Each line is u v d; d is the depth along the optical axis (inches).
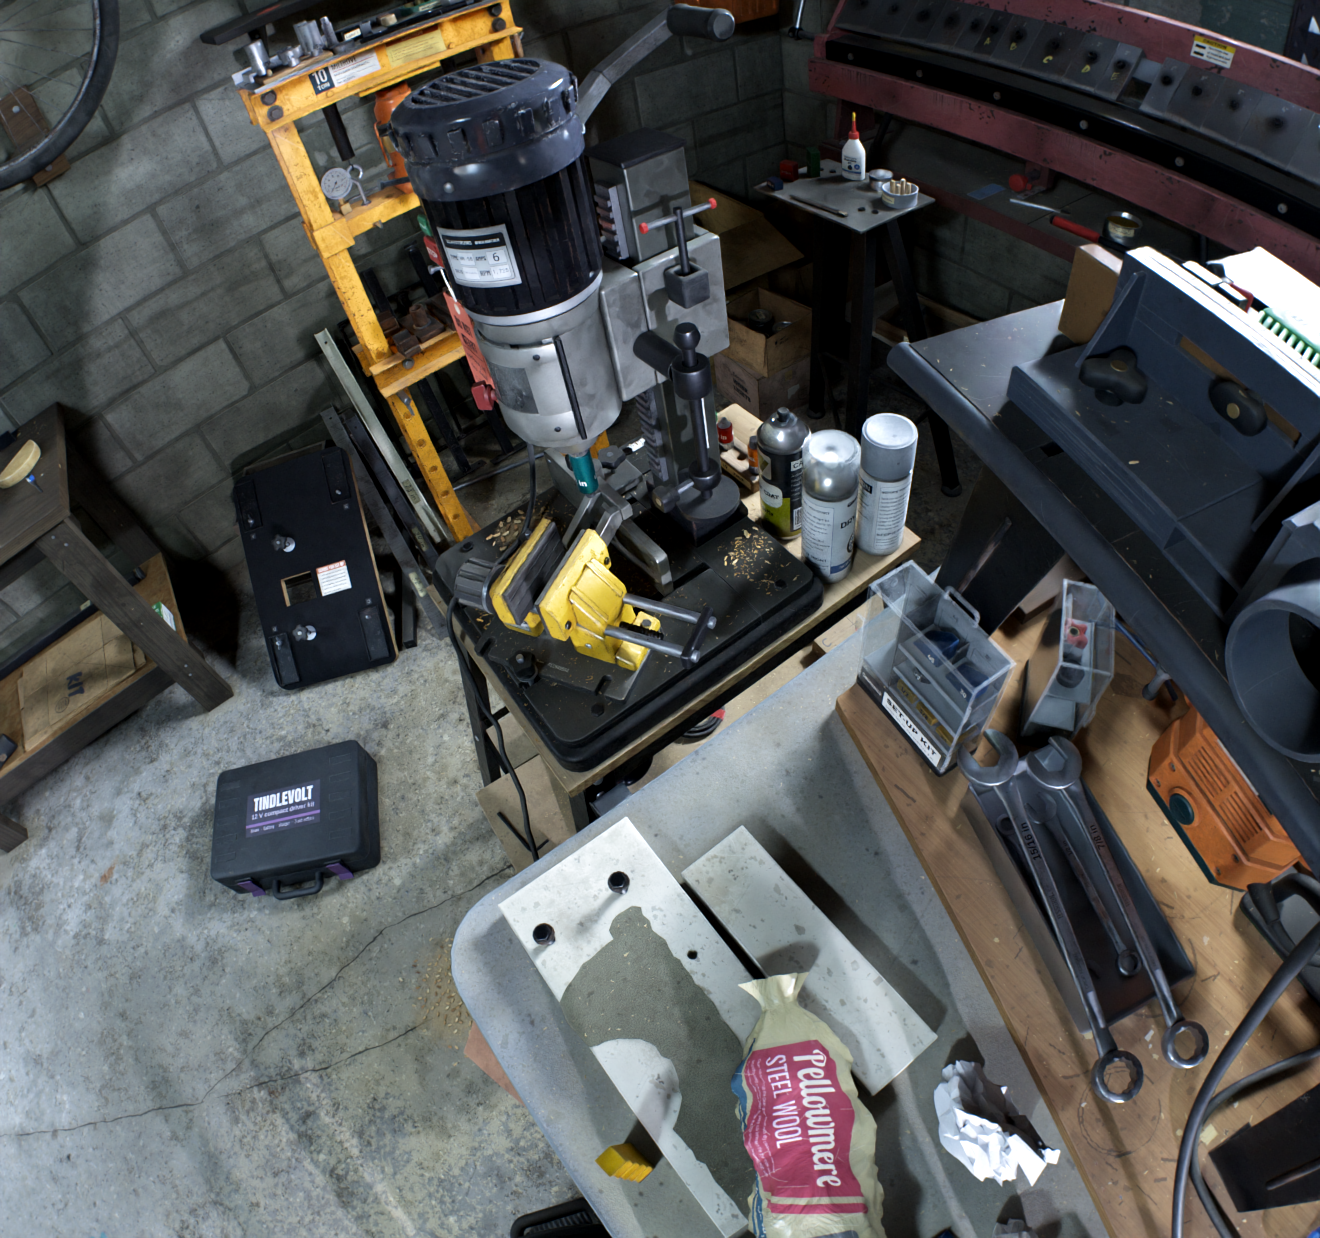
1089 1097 18.74
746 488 42.44
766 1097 19.72
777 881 24.46
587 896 25.18
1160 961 20.38
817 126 92.24
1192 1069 18.37
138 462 77.15
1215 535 12.25
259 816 65.94
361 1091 54.59
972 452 84.18
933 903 23.96
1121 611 13.35
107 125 54.14
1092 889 22.07
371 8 60.60
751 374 86.68
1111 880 20.69
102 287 63.26
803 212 102.66
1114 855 21.95
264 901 65.65
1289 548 10.02
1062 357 15.66
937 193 64.51
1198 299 12.83
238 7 53.80
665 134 23.91
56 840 72.74
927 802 25.31
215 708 79.95
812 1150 18.53
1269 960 19.54
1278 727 10.12
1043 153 51.38
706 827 26.96
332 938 62.77
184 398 75.98
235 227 67.85
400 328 67.56
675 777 28.29
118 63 51.01
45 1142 52.93
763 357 83.36
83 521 76.68
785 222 106.75
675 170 24.10
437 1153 51.14
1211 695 11.66
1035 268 78.28
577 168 21.18
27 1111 54.78
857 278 55.84
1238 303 12.68
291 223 71.08
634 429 94.96
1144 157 45.03
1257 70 37.46
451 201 20.45
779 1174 18.25
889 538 37.24
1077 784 22.65
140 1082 56.23
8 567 57.12
